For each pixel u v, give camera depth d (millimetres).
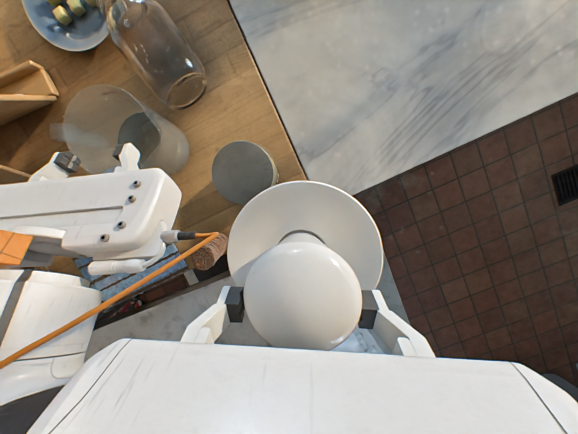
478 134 400
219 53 391
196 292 505
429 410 77
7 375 128
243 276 223
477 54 377
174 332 526
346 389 84
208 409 82
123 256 174
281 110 405
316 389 85
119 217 174
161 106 411
